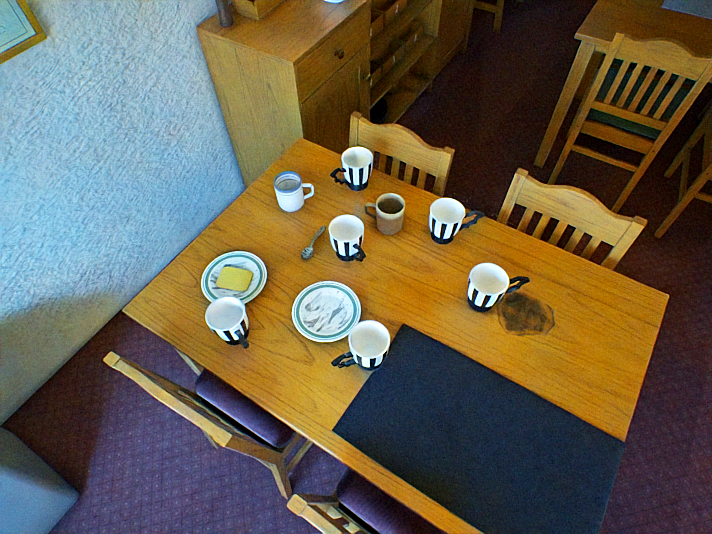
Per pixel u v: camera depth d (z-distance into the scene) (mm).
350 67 1936
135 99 1670
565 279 1237
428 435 1017
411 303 1209
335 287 1223
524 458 986
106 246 1852
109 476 1687
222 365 1127
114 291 1998
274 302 1222
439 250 1301
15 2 1224
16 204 1473
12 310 1624
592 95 1954
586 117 2185
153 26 1605
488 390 1070
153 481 1673
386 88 2343
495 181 2455
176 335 1176
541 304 1196
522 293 1216
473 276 1164
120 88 1600
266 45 1659
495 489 954
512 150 2584
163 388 995
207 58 1839
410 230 1344
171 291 1250
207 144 2084
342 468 1680
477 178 2471
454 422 1031
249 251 1318
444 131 2688
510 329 1159
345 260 1284
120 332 2015
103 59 1503
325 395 1078
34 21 1272
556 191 1286
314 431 1033
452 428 1024
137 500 1640
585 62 1987
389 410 1050
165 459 1714
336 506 1231
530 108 2781
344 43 1817
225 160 2235
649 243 2202
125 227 1893
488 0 3499
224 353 1144
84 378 1901
